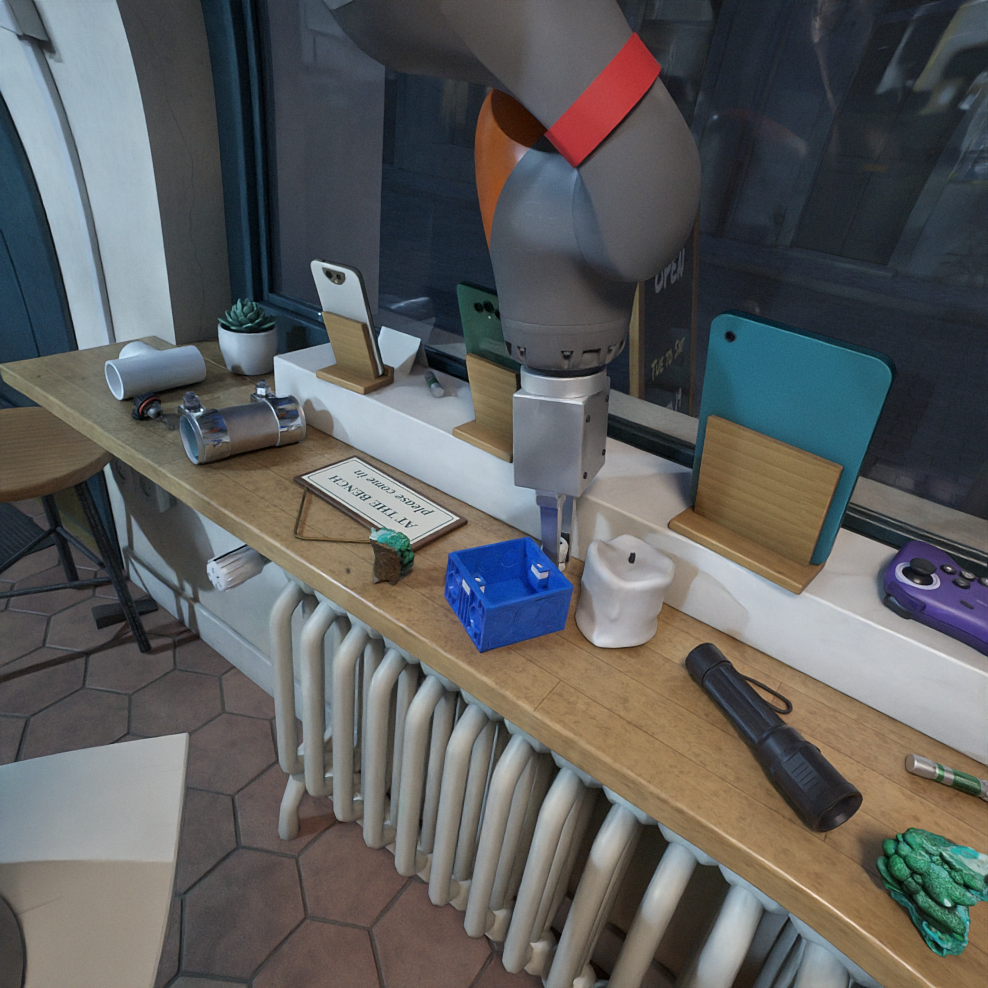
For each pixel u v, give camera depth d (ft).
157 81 2.861
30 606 4.576
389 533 1.851
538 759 2.273
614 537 2.029
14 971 1.090
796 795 1.397
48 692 3.989
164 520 4.258
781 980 1.946
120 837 1.267
